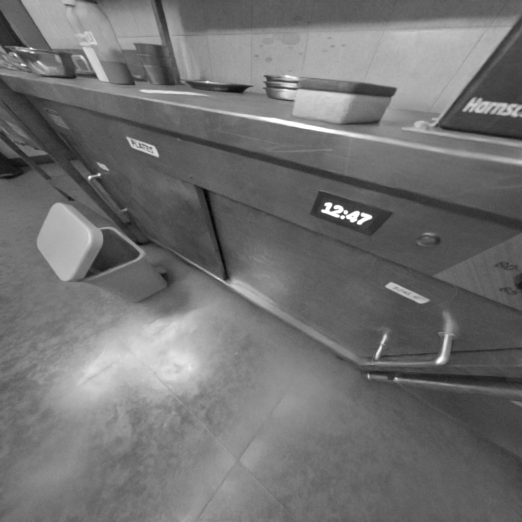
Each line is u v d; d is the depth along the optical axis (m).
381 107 0.187
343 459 0.547
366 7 0.394
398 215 0.188
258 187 0.270
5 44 1.375
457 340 0.310
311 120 0.178
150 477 0.499
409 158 0.137
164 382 0.656
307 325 0.686
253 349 0.757
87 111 0.387
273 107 0.254
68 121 0.479
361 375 0.710
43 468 0.499
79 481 0.487
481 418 0.481
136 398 0.619
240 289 0.785
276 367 0.714
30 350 0.702
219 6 0.525
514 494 0.519
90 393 0.620
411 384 0.491
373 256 0.281
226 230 0.491
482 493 0.517
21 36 1.382
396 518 0.477
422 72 0.414
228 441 0.559
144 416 0.588
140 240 1.204
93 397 0.613
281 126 0.172
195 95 0.328
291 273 0.463
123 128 0.357
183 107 0.219
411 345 0.398
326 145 0.163
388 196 0.180
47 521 0.441
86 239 0.522
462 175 0.128
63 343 0.727
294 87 0.359
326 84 0.154
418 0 0.356
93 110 0.338
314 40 0.471
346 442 0.574
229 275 0.778
